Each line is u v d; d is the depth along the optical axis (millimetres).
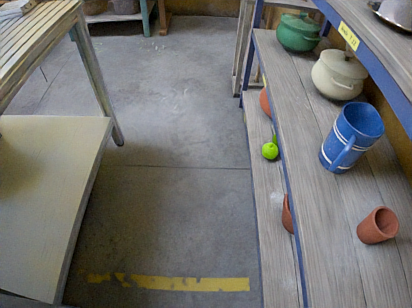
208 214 1057
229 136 1325
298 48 859
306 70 852
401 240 475
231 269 919
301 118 697
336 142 521
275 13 1873
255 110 1254
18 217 761
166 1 2139
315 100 750
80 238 961
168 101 1477
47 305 578
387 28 283
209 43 1920
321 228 498
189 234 1001
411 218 508
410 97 210
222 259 943
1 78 409
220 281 889
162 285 872
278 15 1795
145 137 1303
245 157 1246
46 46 564
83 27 725
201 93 1531
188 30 2056
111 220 1020
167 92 1528
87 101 1468
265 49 925
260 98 1169
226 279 894
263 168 1042
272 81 797
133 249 951
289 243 849
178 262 929
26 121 1044
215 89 1559
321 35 1048
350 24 312
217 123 1380
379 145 648
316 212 521
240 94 1404
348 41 322
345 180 573
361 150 489
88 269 887
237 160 1233
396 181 574
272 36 1000
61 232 745
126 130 1329
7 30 552
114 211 1046
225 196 1112
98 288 847
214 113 1427
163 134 1319
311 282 430
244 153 1261
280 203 945
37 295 614
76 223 787
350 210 524
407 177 583
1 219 749
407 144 587
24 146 953
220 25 2139
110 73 1647
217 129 1353
